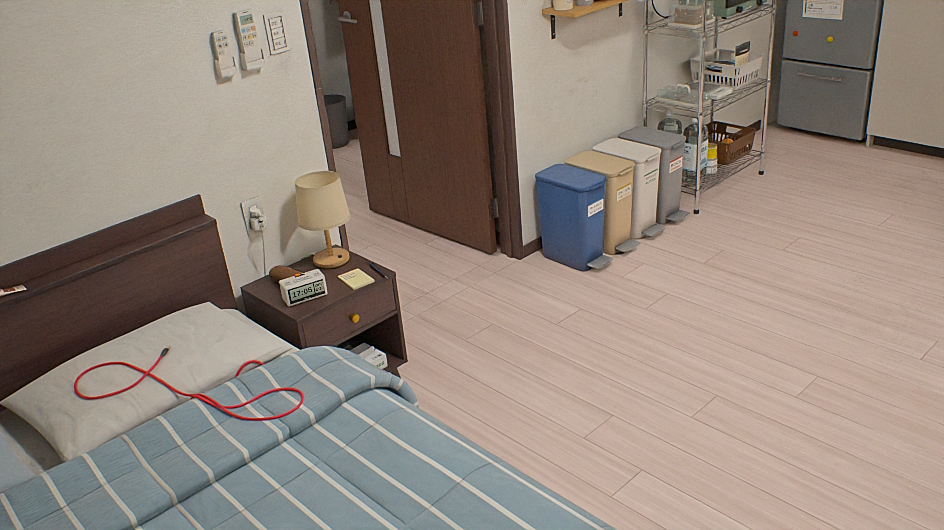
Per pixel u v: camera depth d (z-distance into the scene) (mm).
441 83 3602
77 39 2249
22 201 2269
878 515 2301
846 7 4325
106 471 1911
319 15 5147
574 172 3575
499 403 2872
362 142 4167
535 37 3439
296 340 2611
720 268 3548
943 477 2404
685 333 3147
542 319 3315
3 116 2179
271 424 2030
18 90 2186
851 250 3589
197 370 2208
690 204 4117
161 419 2037
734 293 3365
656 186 3788
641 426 2707
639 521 2355
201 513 1835
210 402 2078
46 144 2270
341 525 1769
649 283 3489
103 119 2354
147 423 2028
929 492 2359
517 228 3690
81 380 2177
